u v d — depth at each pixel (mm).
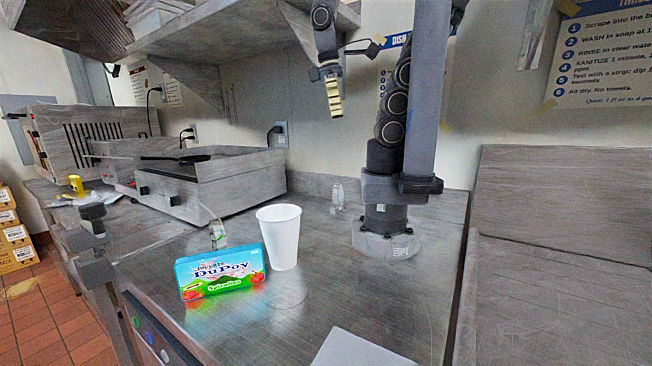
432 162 404
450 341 800
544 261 503
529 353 313
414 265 494
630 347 316
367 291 425
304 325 360
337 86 470
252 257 440
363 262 511
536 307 386
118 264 537
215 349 327
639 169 445
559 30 484
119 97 1873
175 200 720
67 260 1645
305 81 865
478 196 605
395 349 317
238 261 432
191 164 729
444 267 484
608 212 482
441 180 418
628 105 458
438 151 674
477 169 631
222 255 419
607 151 462
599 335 334
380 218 523
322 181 910
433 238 600
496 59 555
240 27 672
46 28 1328
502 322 360
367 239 521
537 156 522
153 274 496
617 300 394
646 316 362
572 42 478
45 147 1119
